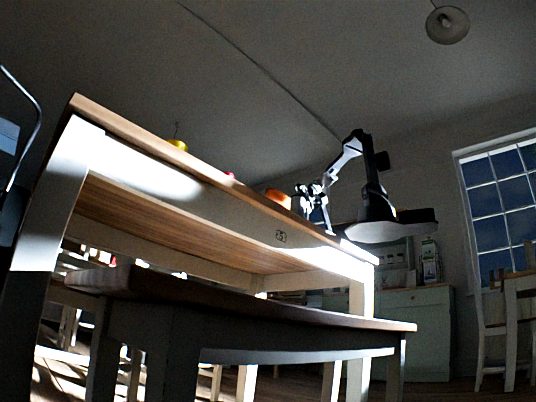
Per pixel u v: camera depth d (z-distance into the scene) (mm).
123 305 422
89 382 396
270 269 1416
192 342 310
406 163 3350
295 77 2841
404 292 2461
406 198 3188
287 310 413
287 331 451
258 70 2762
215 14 2232
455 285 2451
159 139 570
